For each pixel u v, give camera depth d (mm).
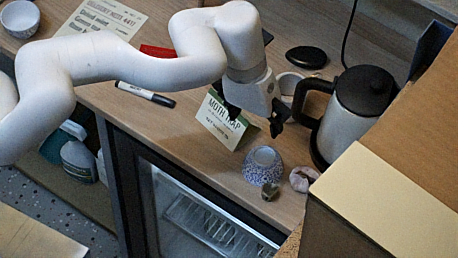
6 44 2168
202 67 1606
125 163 2235
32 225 2109
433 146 632
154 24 2201
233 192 1981
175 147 2035
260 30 1675
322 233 635
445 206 608
